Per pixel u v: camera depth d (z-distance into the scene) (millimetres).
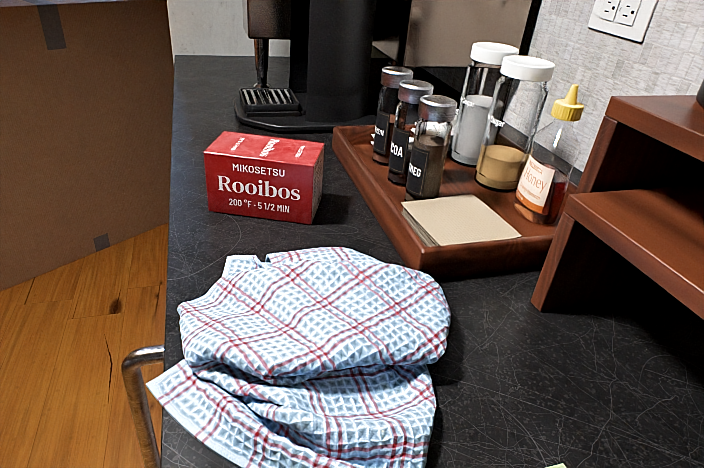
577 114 579
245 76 1174
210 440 352
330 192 699
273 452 330
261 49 1038
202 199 654
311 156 596
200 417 367
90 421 1332
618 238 402
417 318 429
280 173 585
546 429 386
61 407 1362
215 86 1087
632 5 705
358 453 332
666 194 468
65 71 1625
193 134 842
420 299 449
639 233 399
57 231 1819
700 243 393
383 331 406
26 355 1507
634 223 413
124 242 2054
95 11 1626
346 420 343
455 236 566
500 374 431
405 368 413
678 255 374
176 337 439
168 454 344
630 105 421
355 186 721
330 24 811
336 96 880
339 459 333
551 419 394
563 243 465
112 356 1530
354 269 463
